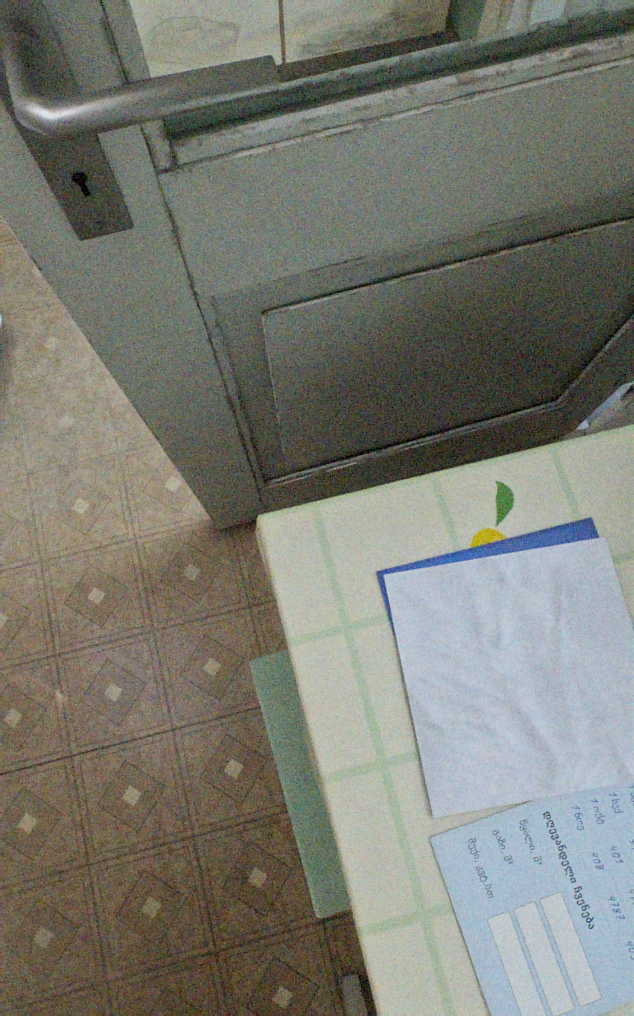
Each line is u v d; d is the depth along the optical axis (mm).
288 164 427
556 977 445
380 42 1454
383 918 455
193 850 1153
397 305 651
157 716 1209
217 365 656
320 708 490
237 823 1163
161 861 1149
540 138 471
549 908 455
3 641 1244
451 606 506
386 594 510
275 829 1161
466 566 514
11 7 287
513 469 536
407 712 489
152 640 1243
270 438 925
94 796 1176
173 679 1225
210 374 668
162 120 373
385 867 463
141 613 1256
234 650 1238
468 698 488
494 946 450
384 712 489
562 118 458
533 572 512
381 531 523
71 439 1344
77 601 1262
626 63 426
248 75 294
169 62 1377
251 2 1299
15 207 397
